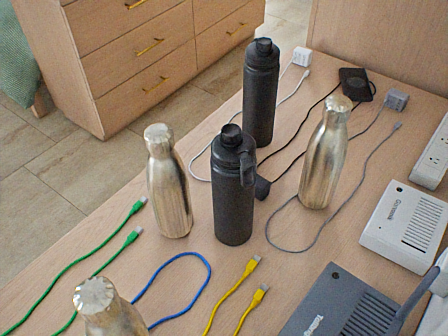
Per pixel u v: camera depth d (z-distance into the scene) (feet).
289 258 2.365
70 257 2.386
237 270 2.316
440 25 3.116
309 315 1.977
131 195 2.700
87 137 6.591
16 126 6.795
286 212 2.591
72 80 5.675
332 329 1.930
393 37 3.407
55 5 4.693
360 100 3.336
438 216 2.369
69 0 4.641
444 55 3.234
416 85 3.539
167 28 6.201
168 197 2.105
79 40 5.014
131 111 6.408
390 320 1.965
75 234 2.495
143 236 2.479
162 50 6.340
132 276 2.298
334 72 3.639
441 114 3.228
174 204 2.161
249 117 2.772
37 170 6.106
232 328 2.092
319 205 2.516
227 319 2.124
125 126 6.736
